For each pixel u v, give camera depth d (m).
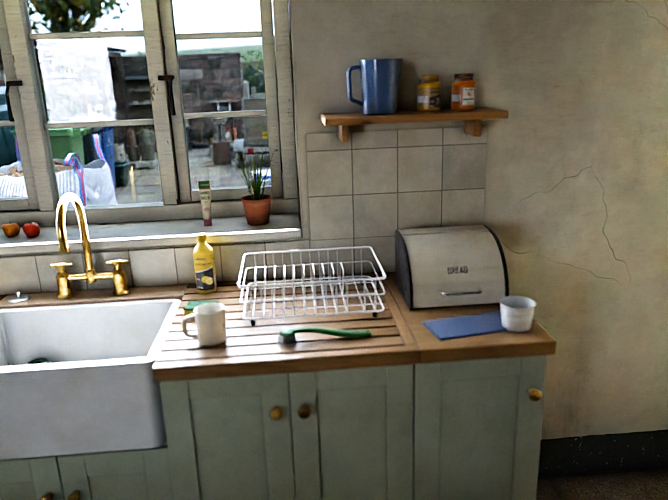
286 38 2.111
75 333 1.946
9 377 1.522
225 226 2.129
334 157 1.984
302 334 1.643
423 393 1.607
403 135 1.982
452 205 2.063
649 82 2.008
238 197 2.282
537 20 1.920
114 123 2.174
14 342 1.938
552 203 2.101
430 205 2.057
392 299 1.866
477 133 1.885
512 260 2.147
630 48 1.969
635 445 2.421
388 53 1.914
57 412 1.562
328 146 1.973
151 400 1.576
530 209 2.099
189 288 2.026
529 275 2.169
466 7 1.895
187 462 1.610
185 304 1.887
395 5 1.874
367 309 1.796
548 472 2.426
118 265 1.970
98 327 1.947
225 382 1.552
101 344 1.963
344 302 1.794
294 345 1.579
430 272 1.784
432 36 1.909
